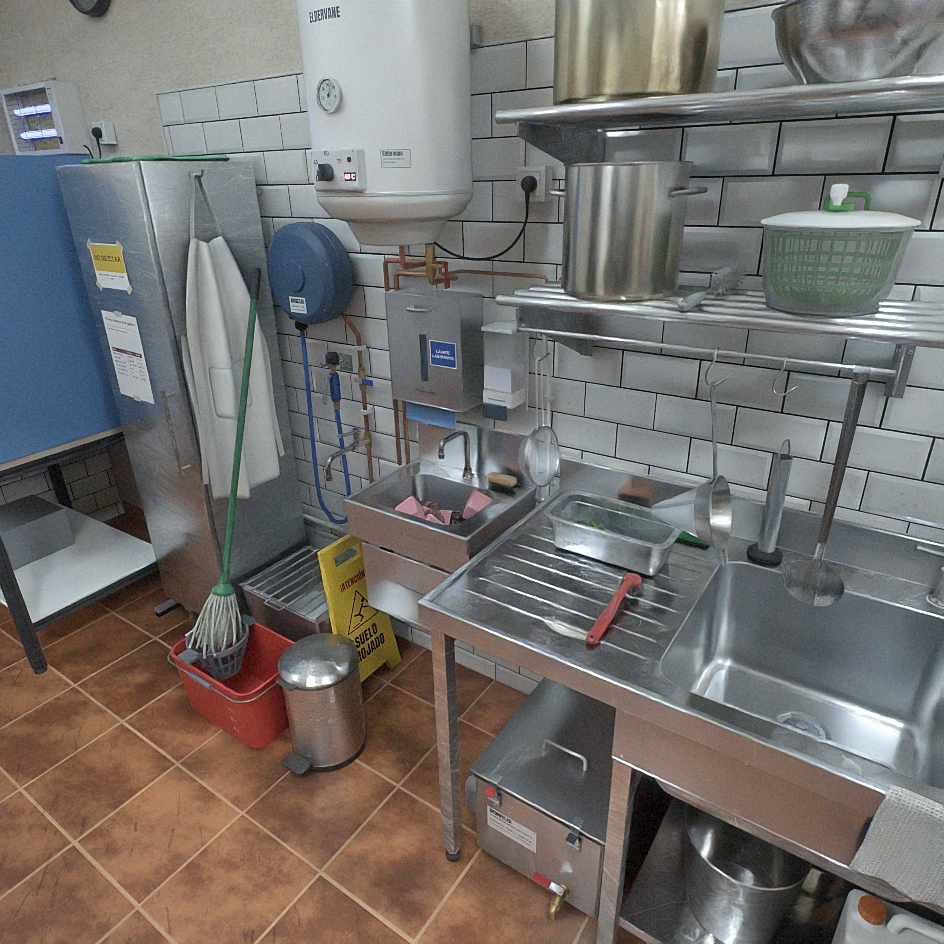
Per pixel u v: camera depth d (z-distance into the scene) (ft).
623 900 5.610
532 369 6.194
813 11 3.272
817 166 4.378
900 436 4.666
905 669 4.765
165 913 5.584
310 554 8.662
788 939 4.811
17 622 7.995
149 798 6.634
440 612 4.647
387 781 6.767
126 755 7.139
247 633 7.565
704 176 4.799
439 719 5.274
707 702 3.828
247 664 8.241
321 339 7.700
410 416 6.935
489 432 6.691
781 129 4.429
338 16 4.496
